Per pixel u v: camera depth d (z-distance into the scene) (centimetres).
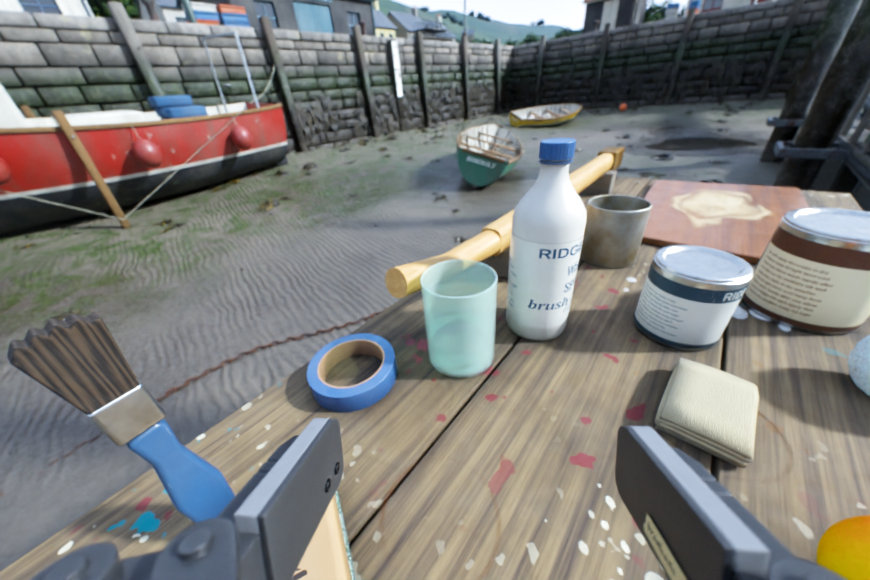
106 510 27.5
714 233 60.4
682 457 7.8
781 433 28.4
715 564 5.4
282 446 9.0
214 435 33.1
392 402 34.8
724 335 40.5
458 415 32.8
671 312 36.3
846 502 23.7
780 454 26.9
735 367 35.0
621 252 53.2
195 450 31.8
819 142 453.8
